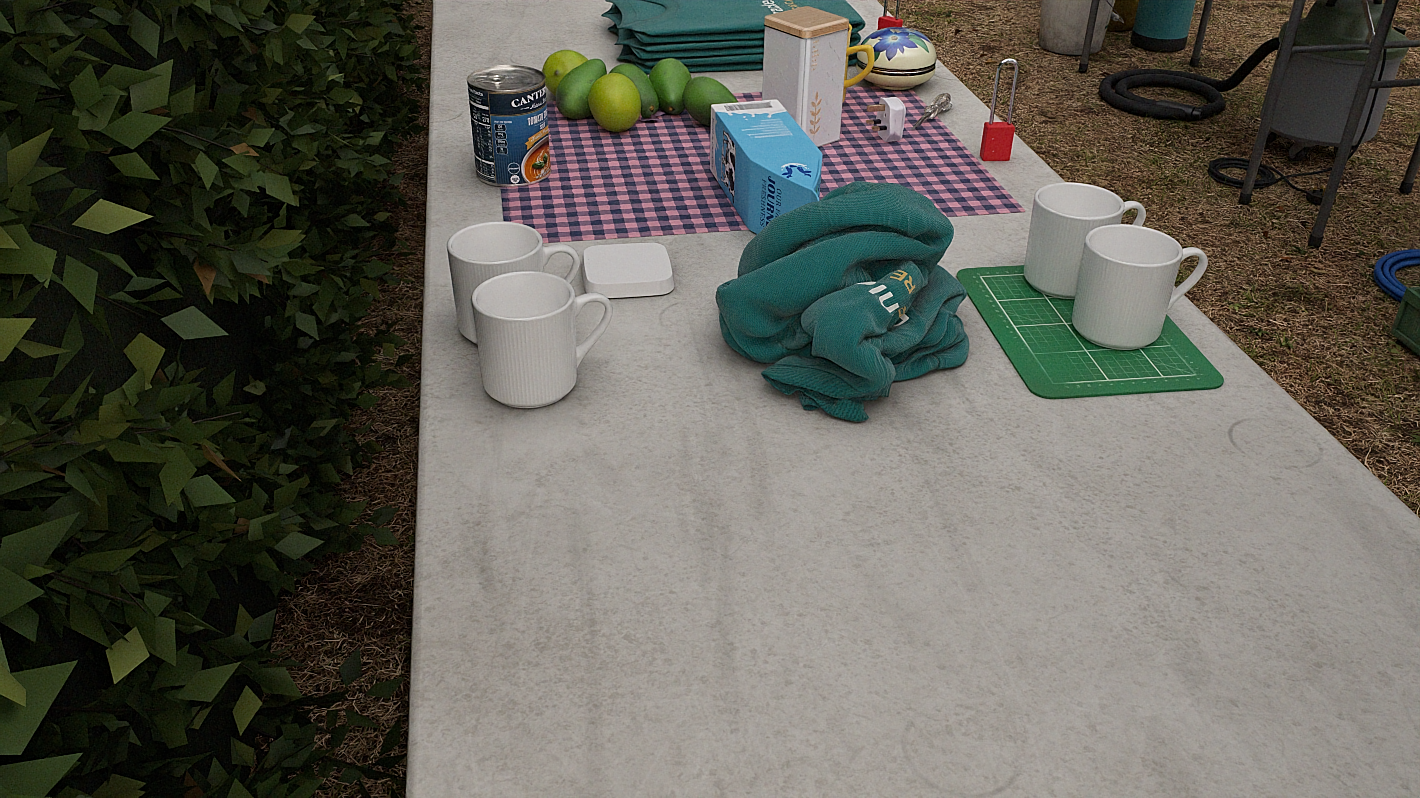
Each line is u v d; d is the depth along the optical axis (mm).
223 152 1226
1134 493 941
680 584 846
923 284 1057
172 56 1446
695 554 872
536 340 983
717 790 701
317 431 1681
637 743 729
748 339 1073
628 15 1808
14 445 711
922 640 804
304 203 1925
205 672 851
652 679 771
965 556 876
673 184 1417
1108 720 750
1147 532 902
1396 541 899
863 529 899
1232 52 4277
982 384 1068
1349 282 2843
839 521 906
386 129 2479
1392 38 3242
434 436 989
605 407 1028
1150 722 750
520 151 1382
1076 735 740
